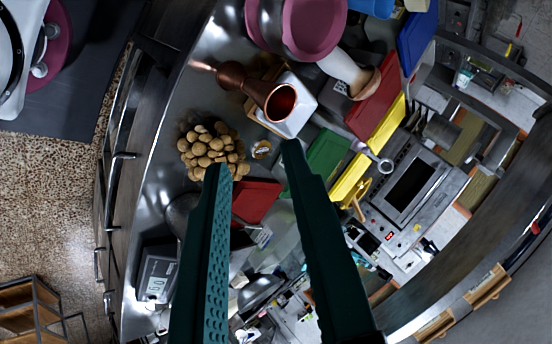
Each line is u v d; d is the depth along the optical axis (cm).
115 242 45.5
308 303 355.2
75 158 84.8
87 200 103.0
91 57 24.5
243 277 89.5
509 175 35.4
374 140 51.2
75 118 28.5
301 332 370.9
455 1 89.5
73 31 19.9
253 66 27.6
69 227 102.4
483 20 117.0
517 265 160.4
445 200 173.4
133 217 31.2
